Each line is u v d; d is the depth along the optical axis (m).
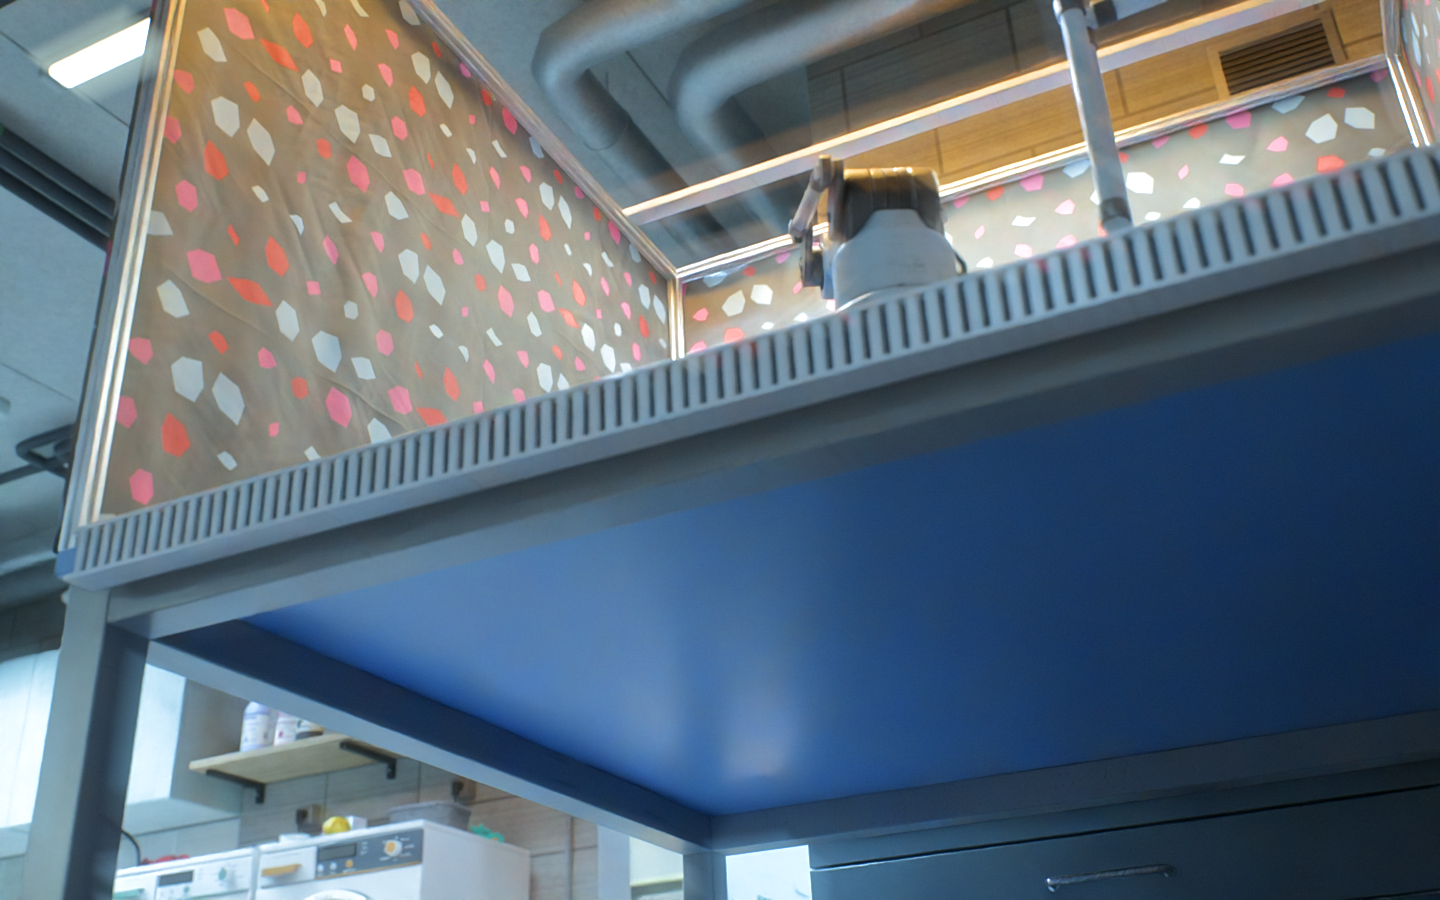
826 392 0.897
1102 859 1.989
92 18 3.300
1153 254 0.817
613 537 1.148
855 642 1.403
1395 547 1.235
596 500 0.971
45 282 4.240
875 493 1.093
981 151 3.092
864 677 1.505
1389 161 0.774
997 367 0.874
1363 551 1.240
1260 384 0.961
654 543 1.162
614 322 2.320
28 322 4.428
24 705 5.383
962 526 1.156
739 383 0.910
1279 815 1.909
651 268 2.525
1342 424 1.020
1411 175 0.768
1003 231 2.315
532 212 2.137
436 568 1.065
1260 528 1.184
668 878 10.074
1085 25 1.118
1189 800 1.968
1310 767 1.740
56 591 5.718
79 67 3.355
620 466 0.972
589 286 2.258
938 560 1.220
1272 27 2.876
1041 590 1.294
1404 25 2.036
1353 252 0.780
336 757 4.869
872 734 1.704
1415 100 2.066
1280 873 1.880
